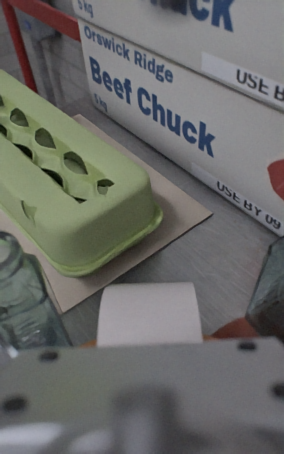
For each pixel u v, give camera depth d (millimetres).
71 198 263
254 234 327
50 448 57
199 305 282
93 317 280
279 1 216
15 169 288
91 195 285
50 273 306
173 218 341
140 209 281
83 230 253
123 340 167
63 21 629
